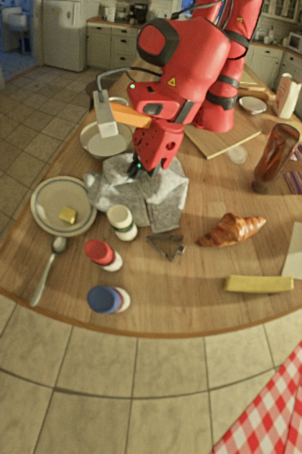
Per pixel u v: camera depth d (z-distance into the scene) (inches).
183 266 6.30
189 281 5.05
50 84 78.64
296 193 13.66
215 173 16.40
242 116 27.99
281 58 120.87
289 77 31.68
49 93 70.86
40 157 36.32
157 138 10.81
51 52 94.17
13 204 16.02
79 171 12.27
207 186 14.58
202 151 19.06
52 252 3.51
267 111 31.29
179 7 132.53
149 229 9.04
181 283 4.81
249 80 43.17
